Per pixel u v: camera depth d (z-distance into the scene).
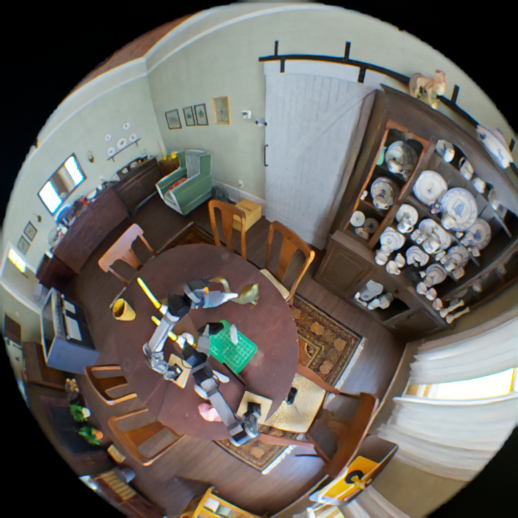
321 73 0.574
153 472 0.724
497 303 0.531
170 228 2.408
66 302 1.156
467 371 0.555
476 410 0.263
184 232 2.354
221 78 0.904
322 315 1.842
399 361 1.580
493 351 0.375
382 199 1.035
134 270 2.028
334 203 1.587
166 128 2.004
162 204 2.731
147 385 0.783
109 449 0.631
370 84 0.484
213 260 1.239
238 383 0.863
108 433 0.824
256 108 1.168
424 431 0.578
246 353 0.947
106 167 1.681
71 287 1.786
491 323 0.494
